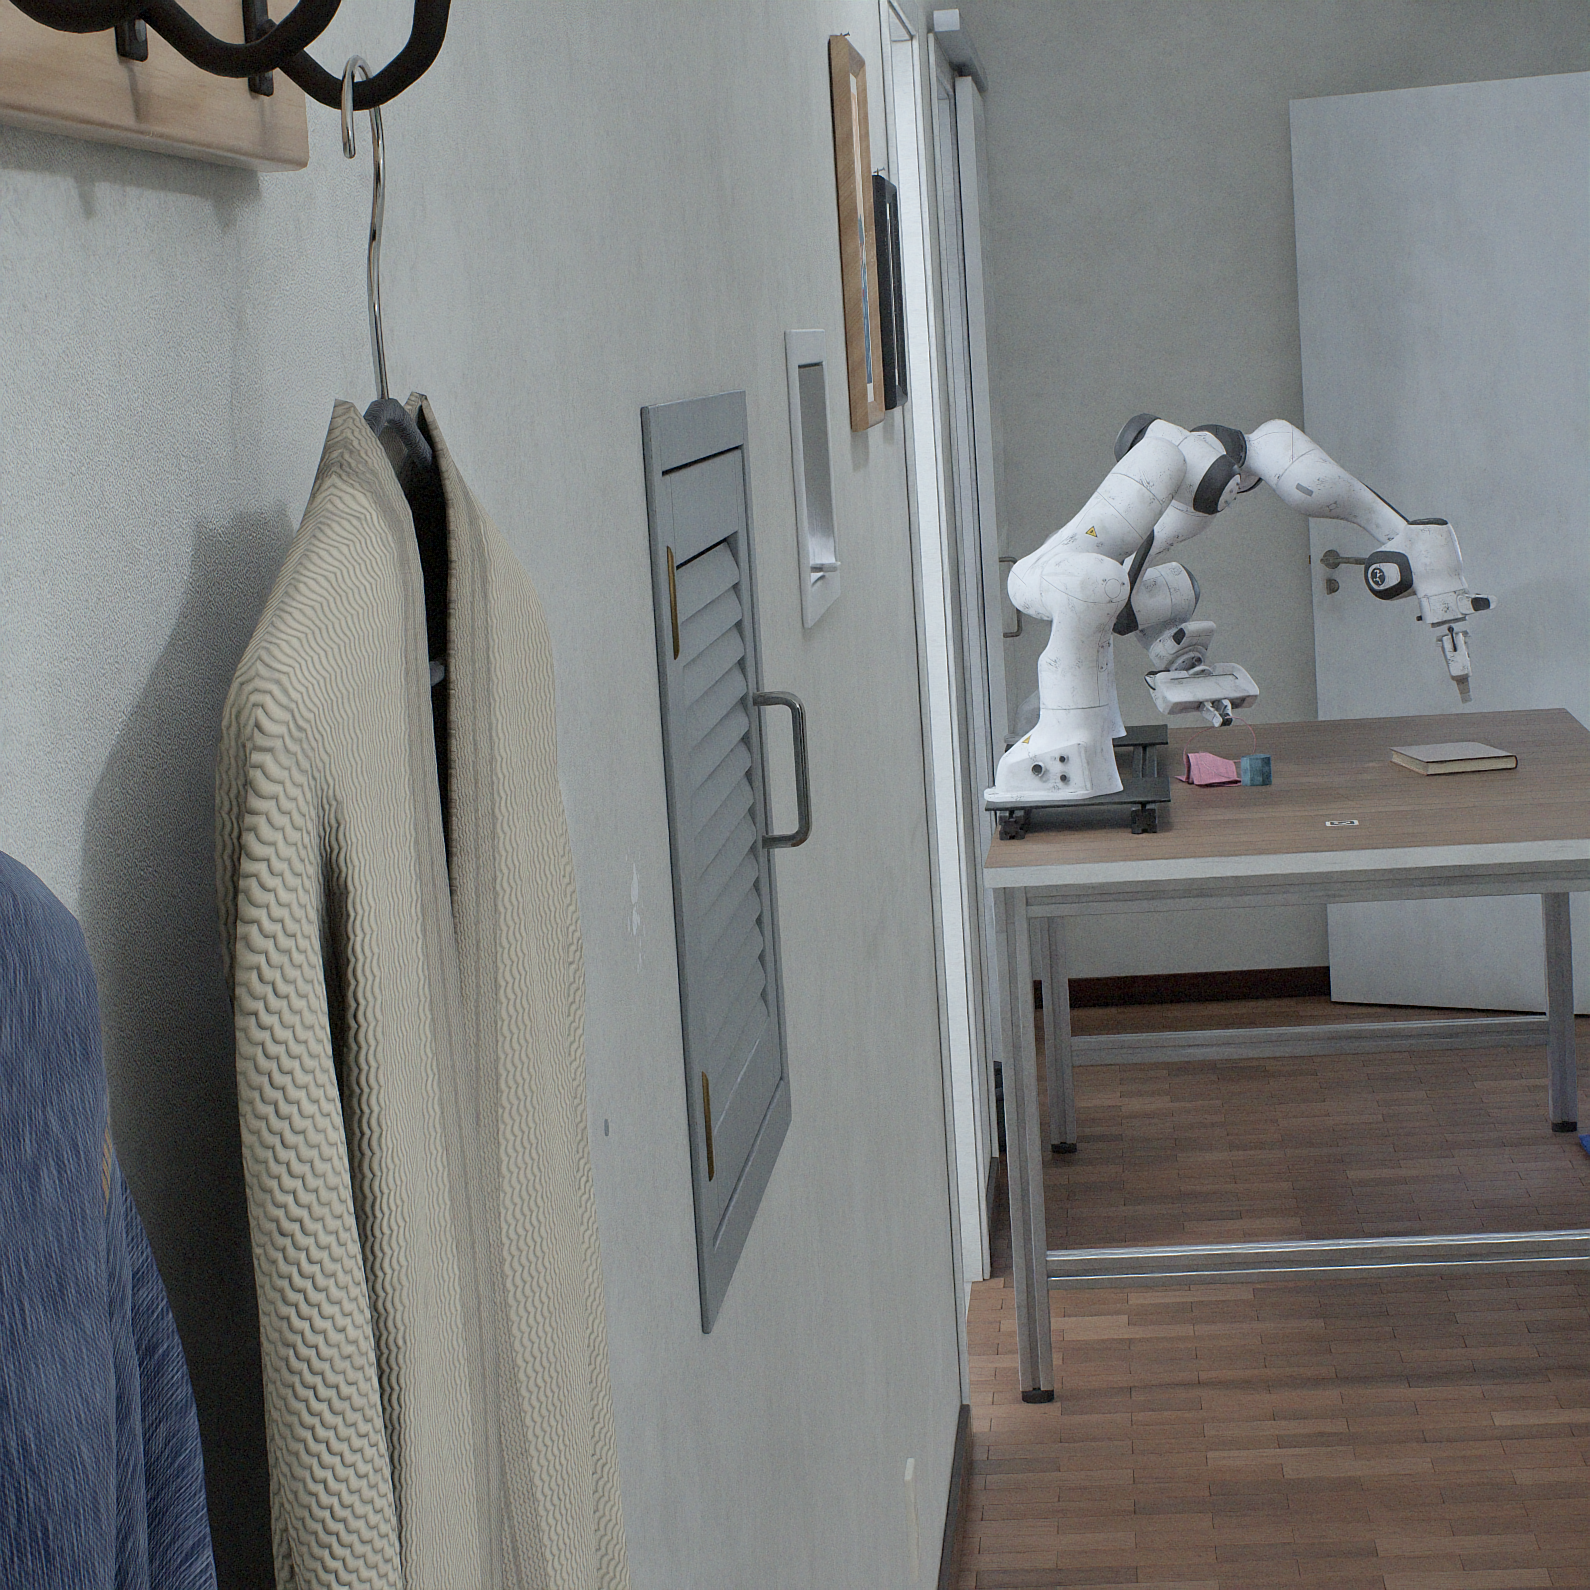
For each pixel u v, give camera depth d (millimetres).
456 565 1248
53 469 1003
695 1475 2291
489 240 1753
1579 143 8257
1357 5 8733
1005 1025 5673
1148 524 6075
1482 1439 5415
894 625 4891
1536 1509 5086
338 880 1013
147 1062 1067
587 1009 1939
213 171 1205
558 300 1970
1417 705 8657
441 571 1344
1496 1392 5644
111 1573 732
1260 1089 7963
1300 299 8687
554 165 1981
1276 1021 8716
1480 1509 5101
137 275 1102
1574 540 8387
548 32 1985
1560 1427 5448
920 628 5405
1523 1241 5642
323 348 1363
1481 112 8376
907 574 5277
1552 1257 5649
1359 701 8739
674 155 2564
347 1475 982
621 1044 2062
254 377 1249
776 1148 2853
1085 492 8919
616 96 2261
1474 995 8673
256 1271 983
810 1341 3122
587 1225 1447
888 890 4475
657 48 2495
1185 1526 5109
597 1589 1382
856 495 4273
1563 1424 5462
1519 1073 7959
